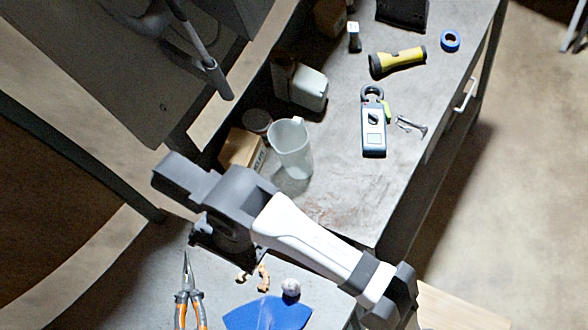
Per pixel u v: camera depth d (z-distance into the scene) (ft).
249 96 3.513
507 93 7.592
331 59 3.836
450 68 4.004
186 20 2.546
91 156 2.787
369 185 3.556
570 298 6.680
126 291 3.247
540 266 6.760
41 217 2.744
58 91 6.380
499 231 6.827
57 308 5.626
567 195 7.193
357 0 4.037
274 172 3.464
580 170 7.369
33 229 2.742
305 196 3.446
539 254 6.816
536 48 7.955
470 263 6.602
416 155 3.699
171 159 1.700
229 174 1.640
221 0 2.764
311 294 3.435
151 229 3.397
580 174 7.346
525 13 8.119
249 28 2.863
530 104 7.599
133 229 6.007
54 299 5.651
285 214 1.689
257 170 3.396
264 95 3.640
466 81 4.405
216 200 1.597
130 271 3.290
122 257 3.310
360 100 3.768
